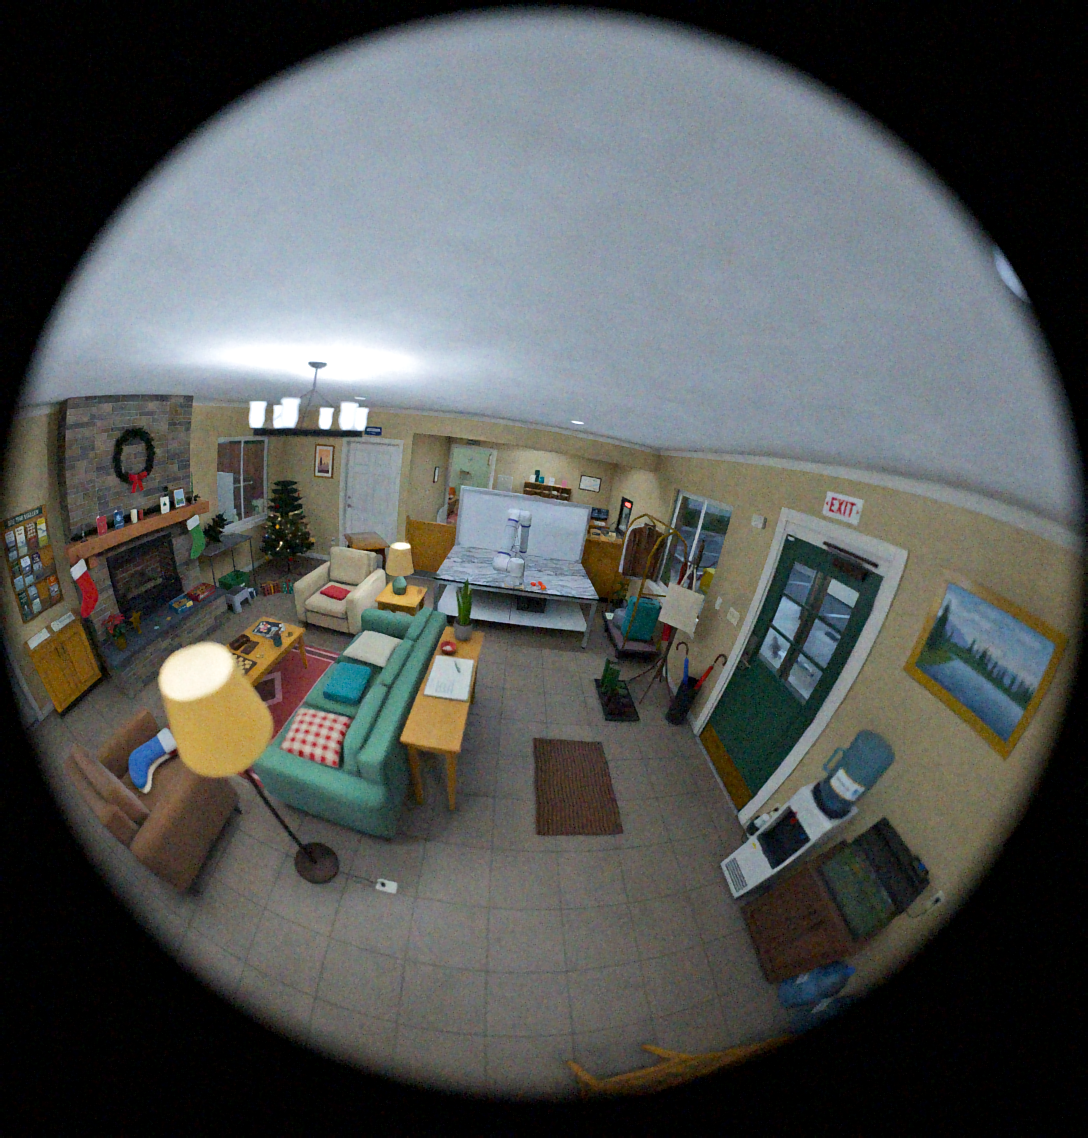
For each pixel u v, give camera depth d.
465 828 1.581
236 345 0.868
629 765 2.286
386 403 3.683
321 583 3.289
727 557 2.782
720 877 1.257
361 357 1.362
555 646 3.910
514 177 0.254
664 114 0.107
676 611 2.887
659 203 0.265
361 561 3.426
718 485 3.054
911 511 0.988
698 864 1.385
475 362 1.422
